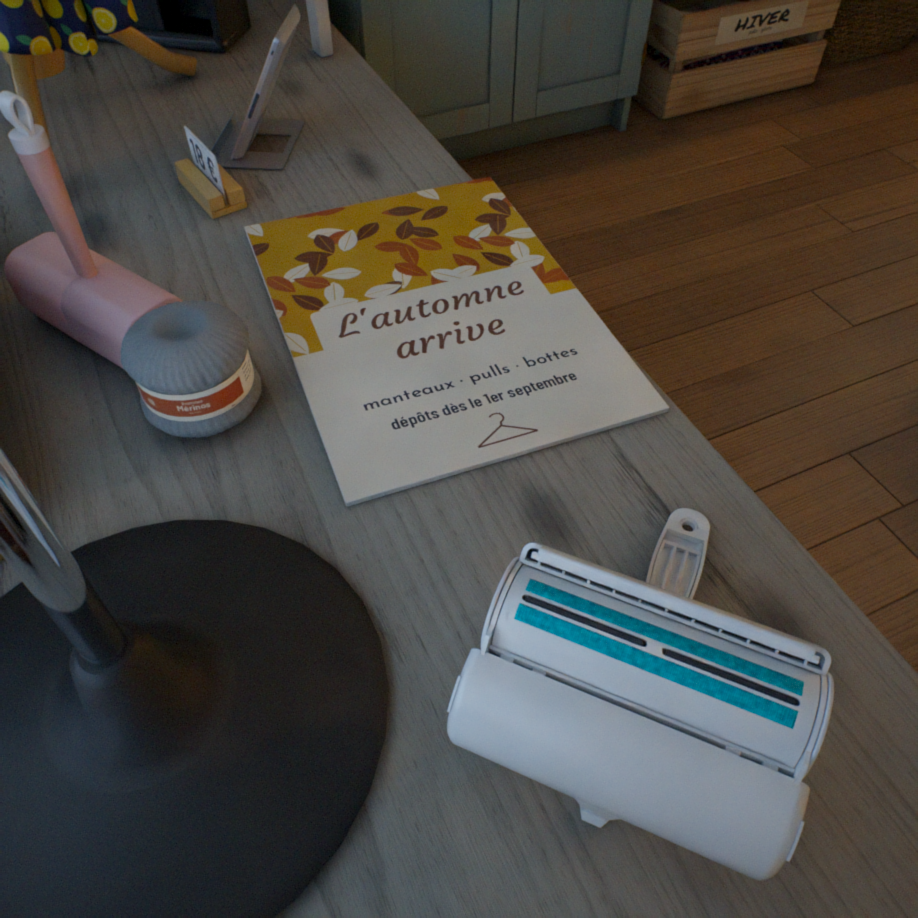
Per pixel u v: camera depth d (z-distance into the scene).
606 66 1.710
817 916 0.452
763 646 0.475
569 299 0.806
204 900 0.440
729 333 1.397
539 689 0.450
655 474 0.664
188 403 0.642
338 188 0.952
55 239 0.757
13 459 0.673
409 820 0.485
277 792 0.475
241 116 1.069
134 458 0.674
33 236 0.886
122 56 1.190
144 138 1.029
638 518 0.634
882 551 1.098
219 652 0.521
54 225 0.678
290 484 0.656
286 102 1.096
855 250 1.560
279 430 0.695
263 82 0.909
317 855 0.461
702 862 0.470
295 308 0.795
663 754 0.428
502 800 0.493
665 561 0.586
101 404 0.715
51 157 0.636
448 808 0.490
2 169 0.978
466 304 0.800
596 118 1.859
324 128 1.048
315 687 0.518
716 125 1.887
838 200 1.676
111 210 0.920
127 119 1.063
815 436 1.238
